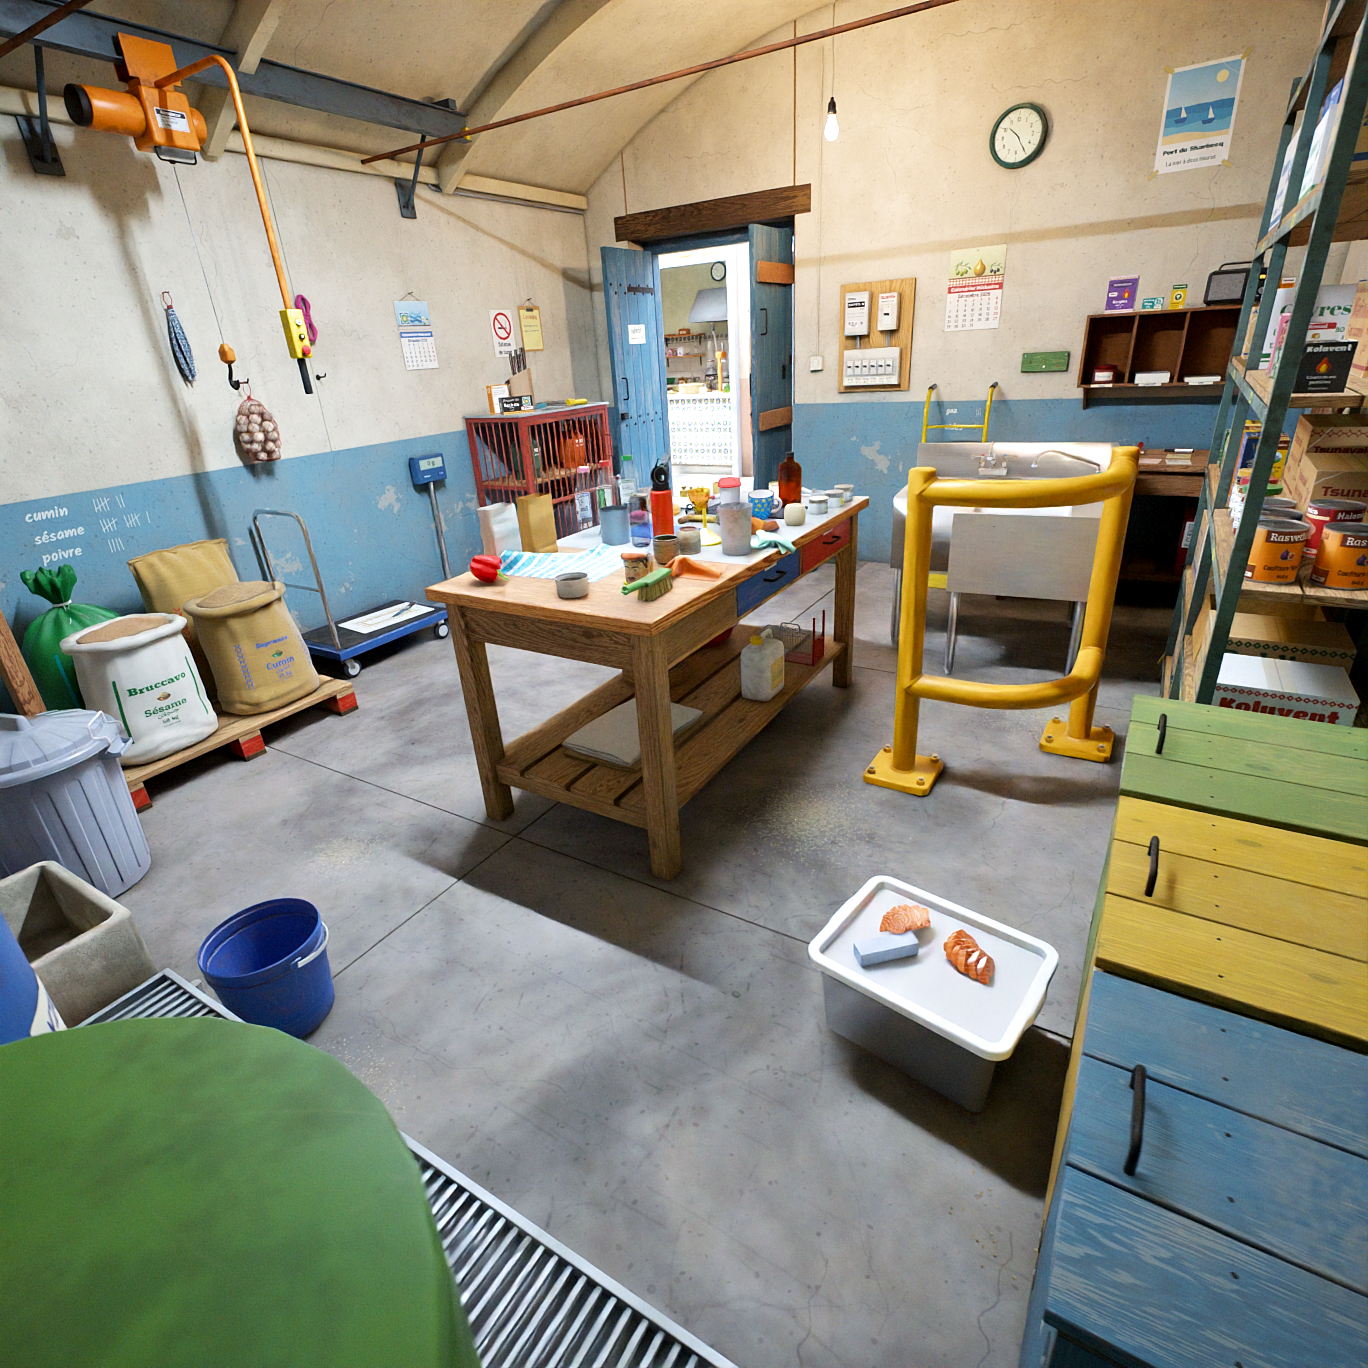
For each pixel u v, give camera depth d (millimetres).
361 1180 251
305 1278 225
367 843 2509
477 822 2587
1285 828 1176
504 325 4915
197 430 3467
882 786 2628
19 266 2848
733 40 4323
